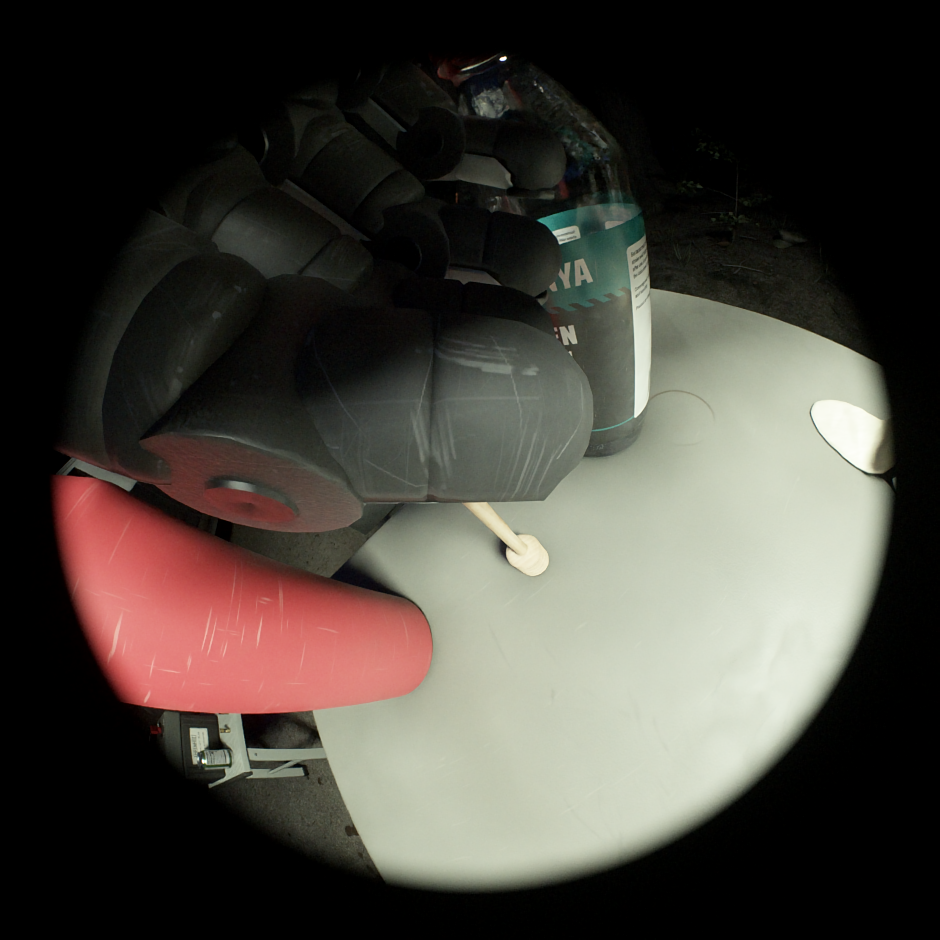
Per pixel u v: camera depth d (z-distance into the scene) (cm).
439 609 16.8
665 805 5.3
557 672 11.7
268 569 8.9
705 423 14.6
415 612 16.0
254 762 77.9
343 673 9.2
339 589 12.0
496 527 10.4
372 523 50.8
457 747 11.1
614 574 13.2
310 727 82.8
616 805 6.3
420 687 14.1
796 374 11.9
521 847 6.2
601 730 9.0
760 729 5.2
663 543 12.7
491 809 8.2
